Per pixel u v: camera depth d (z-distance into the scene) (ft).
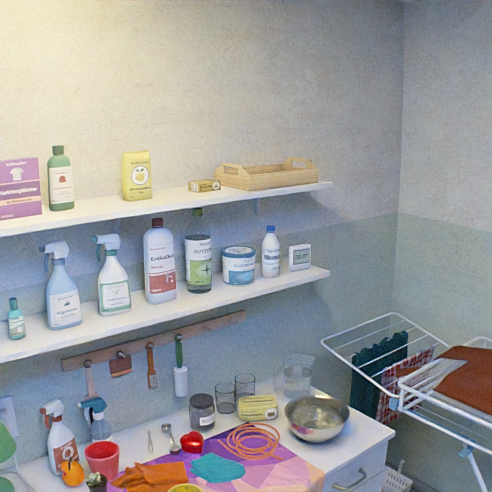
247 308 6.758
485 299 7.237
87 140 5.048
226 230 6.305
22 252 4.878
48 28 4.551
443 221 7.616
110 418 5.851
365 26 7.010
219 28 5.655
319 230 7.254
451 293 7.696
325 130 6.941
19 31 4.394
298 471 5.256
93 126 5.053
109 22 4.896
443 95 7.222
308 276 6.179
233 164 5.607
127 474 5.144
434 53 7.190
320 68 6.667
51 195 4.526
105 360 5.611
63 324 4.689
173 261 5.368
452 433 5.637
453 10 6.784
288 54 6.309
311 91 6.655
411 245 8.160
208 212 6.097
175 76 5.471
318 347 7.759
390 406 6.306
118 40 4.998
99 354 5.552
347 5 6.729
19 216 4.350
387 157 7.831
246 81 6.027
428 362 7.523
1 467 5.120
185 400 6.460
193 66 5.572
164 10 5.214
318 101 6.762
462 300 7.556
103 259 5.423
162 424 5.989
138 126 5.346
